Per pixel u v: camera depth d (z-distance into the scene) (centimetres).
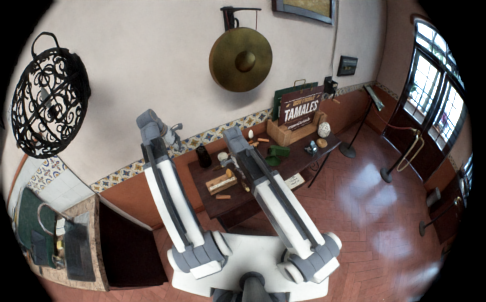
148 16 34.3
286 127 97.9
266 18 55.5
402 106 142.9
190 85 66.3
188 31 47.5
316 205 147.5
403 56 89.7
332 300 69.8
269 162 93.1
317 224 132.6
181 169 101.0
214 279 39.4
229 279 39.4
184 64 57.7
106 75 41.0
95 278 31.6
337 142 102.7
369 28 81.0
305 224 32.6
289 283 36.0
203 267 31.7
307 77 98.1
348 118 200.2
